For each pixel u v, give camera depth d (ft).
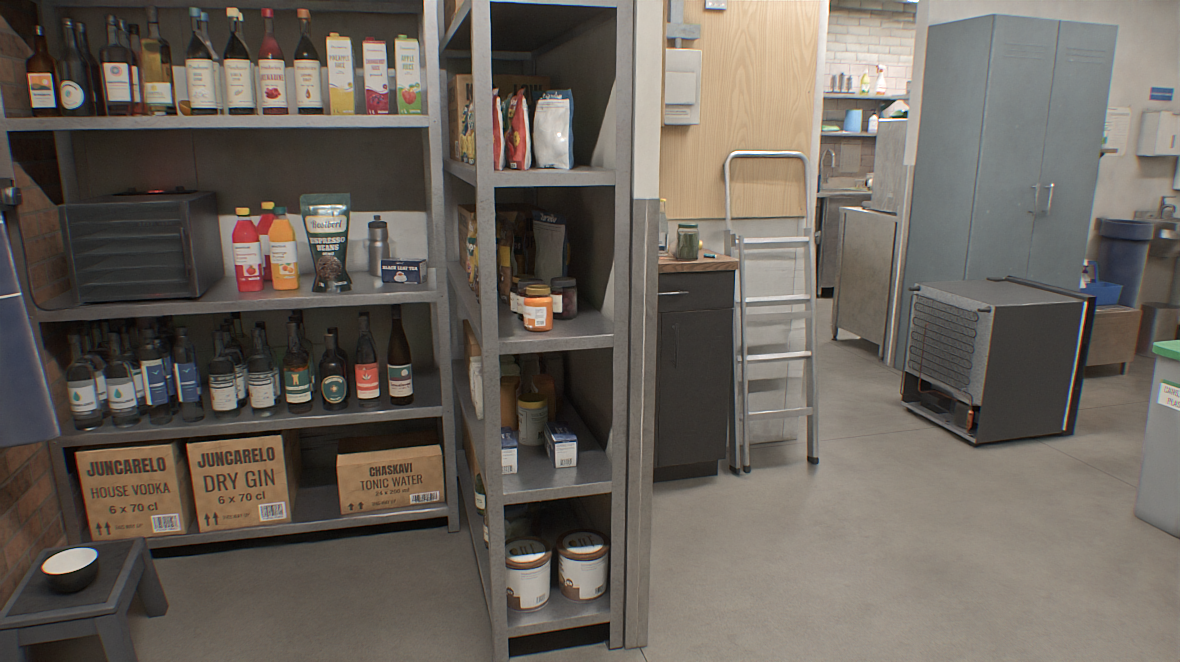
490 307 5.551
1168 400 8.317
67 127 6.598
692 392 9.403
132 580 6.317
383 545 8.283
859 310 15.844
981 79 12.046
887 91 22.334
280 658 6.427
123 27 6.933
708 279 9.078
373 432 9.548
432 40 7.223
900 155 14.339
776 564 7.949
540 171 5.533
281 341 8.976
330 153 8.602
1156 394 8.459
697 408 9.478
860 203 20.756
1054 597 7.300
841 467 10.310
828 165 22.425
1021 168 12.460
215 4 7.883
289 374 7.770
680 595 7.407
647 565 6.428
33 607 5.692
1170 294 16.310
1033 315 10.564
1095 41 12.239
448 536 8.489
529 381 7.930
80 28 6.841
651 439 6.133
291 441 8.604
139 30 7.291
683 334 9.172
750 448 10.948
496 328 5.602
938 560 7.997
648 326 5.879
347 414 7.923
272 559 7.967
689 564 7.953
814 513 9.039
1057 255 13.118
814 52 9.765
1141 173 15.262
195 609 7.076
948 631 6.817
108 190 8.087
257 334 7.656
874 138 22.605
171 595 7.286
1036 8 13.647
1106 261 14.760
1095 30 12.186
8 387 5.631
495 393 5.726
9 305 5.537
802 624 6.948
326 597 7.318
